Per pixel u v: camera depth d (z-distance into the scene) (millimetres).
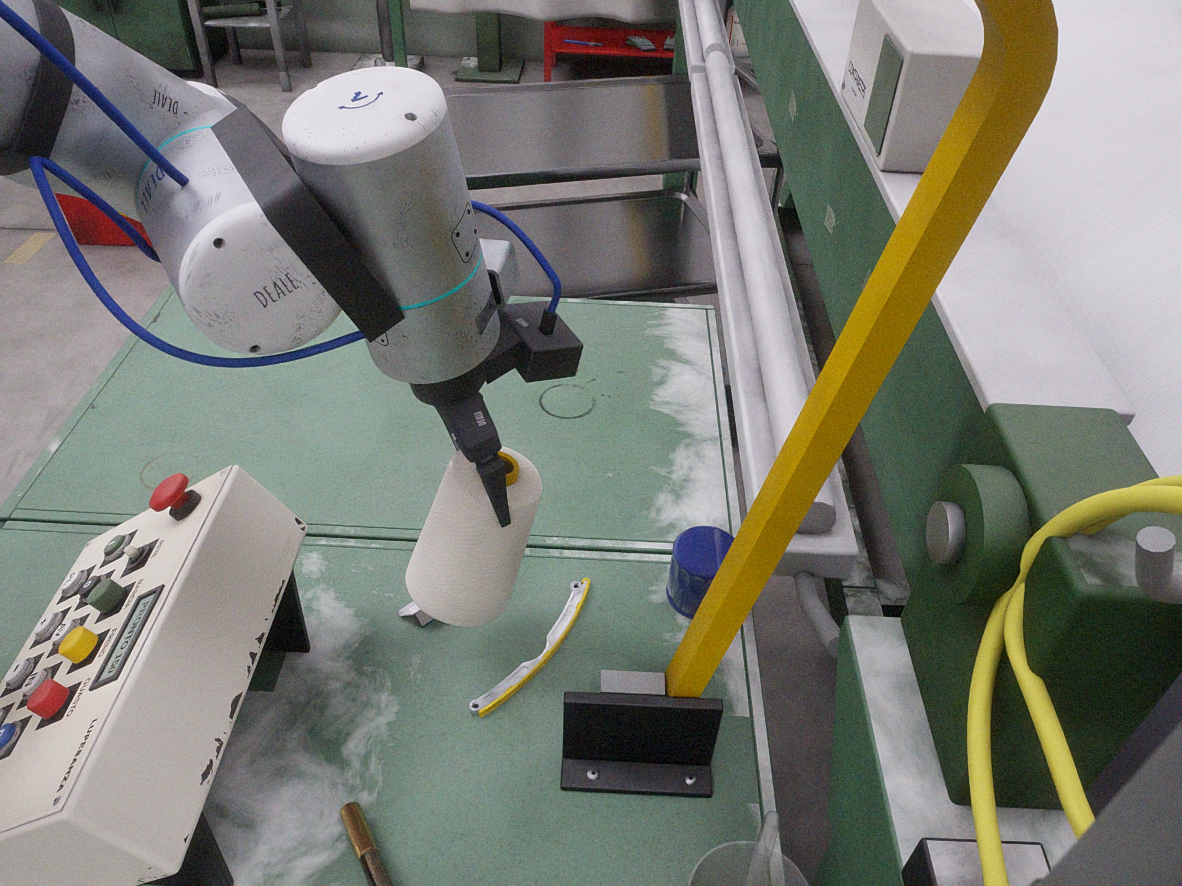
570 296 2123
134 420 1197
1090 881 111
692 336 1391
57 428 2566
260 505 828
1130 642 443
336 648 932
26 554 1013
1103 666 457
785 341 978
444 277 574
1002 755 516
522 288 2160
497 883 757
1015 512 474
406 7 4931
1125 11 1451
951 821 551
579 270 2234
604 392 1277
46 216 3524
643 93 2277
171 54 4593
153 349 1320
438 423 1213
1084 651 449
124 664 660
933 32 756
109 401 1225
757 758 853
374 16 4967
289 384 1267
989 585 480
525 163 1931
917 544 677
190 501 794
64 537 1035
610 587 1006
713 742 813
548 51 4597
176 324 1371
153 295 3113
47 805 583
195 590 727
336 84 536
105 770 604
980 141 455
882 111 777
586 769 830
